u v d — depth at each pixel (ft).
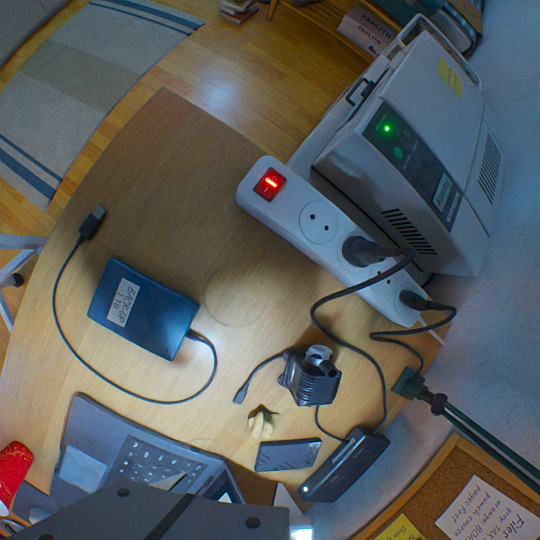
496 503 0.371
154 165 0.748
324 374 0.693
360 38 2.816
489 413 0.693
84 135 2.596
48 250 0.668
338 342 0.935
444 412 0.778
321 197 0.758
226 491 0.713
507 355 0.774
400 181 0.896
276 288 0.873
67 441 0.658
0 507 0.308
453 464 0.655
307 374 0.707
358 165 0.991
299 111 3.326
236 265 0.836
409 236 1.224
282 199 0.729
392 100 0.847
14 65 1.983
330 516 0.935
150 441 0.750
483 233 1.039
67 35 2.205
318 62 3.349
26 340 0.649
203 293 0.815
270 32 3.112
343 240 0.780
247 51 3.060
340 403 0.978
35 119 2.318
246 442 0.886
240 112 3.125
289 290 0.885
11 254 2.420
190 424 0.826
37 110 2.304
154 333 0.741
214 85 3.001
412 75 0.878
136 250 0.754
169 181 0.765
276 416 0.882
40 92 2.266
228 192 0.814
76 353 0.705
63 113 2.453
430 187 0.907
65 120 2.479
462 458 0.641
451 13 1.959
